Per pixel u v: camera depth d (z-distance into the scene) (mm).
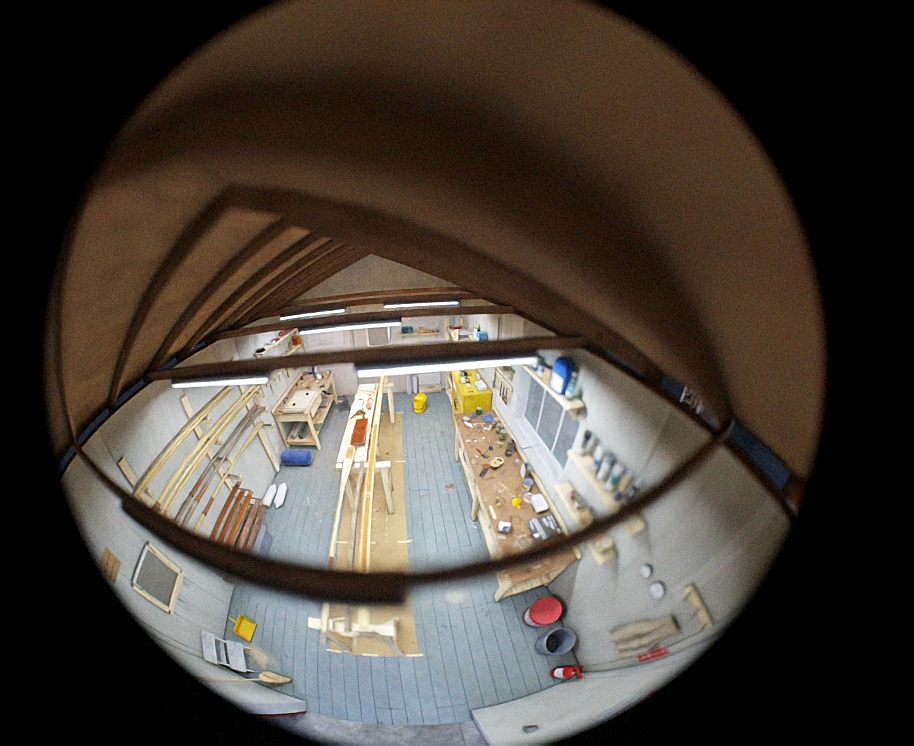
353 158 124
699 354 252
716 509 391
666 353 231
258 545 1865
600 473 1220
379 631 998
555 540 345
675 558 513
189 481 1415
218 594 996
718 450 480
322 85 87
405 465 3761
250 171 115
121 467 548
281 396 4004
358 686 652
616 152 86
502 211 152
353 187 139
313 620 972
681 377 260
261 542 1920
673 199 85
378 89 99
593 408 1468
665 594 434
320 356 1366
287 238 1416
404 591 318
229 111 71
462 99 101
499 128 123
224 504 1808
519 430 2761
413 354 1441
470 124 121
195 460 1435
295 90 83
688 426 686
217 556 257
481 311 2648
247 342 2990
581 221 159
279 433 3733
